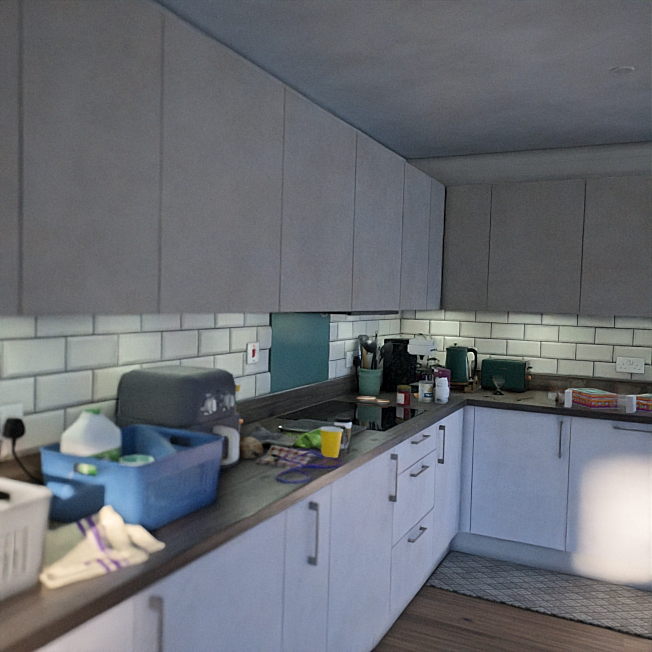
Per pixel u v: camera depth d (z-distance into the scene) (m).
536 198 3.640
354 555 2.285
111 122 1.445
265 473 1.977
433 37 2.336
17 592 1.153
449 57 2.522
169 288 1.646
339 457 2.201
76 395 1.882
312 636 2.007
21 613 1.092
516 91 2.906
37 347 1.753
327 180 2.432
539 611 3.058
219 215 1.825
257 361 2.750
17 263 1.245
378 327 4.048
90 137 1.393
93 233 1.412
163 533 1.465
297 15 2.186
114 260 1.471
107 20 1.422
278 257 2.131
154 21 1.555
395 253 3.137
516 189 3.687
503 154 4.093
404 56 2.524
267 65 2.666
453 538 3.755
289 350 3.021
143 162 1.541
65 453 1.483
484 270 3.779
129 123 1.495
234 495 1.753
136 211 1.527
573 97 2.972
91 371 1.934
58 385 1.823
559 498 3.429
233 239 1.893
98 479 1.444
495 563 3.586
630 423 3.269
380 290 2.980
